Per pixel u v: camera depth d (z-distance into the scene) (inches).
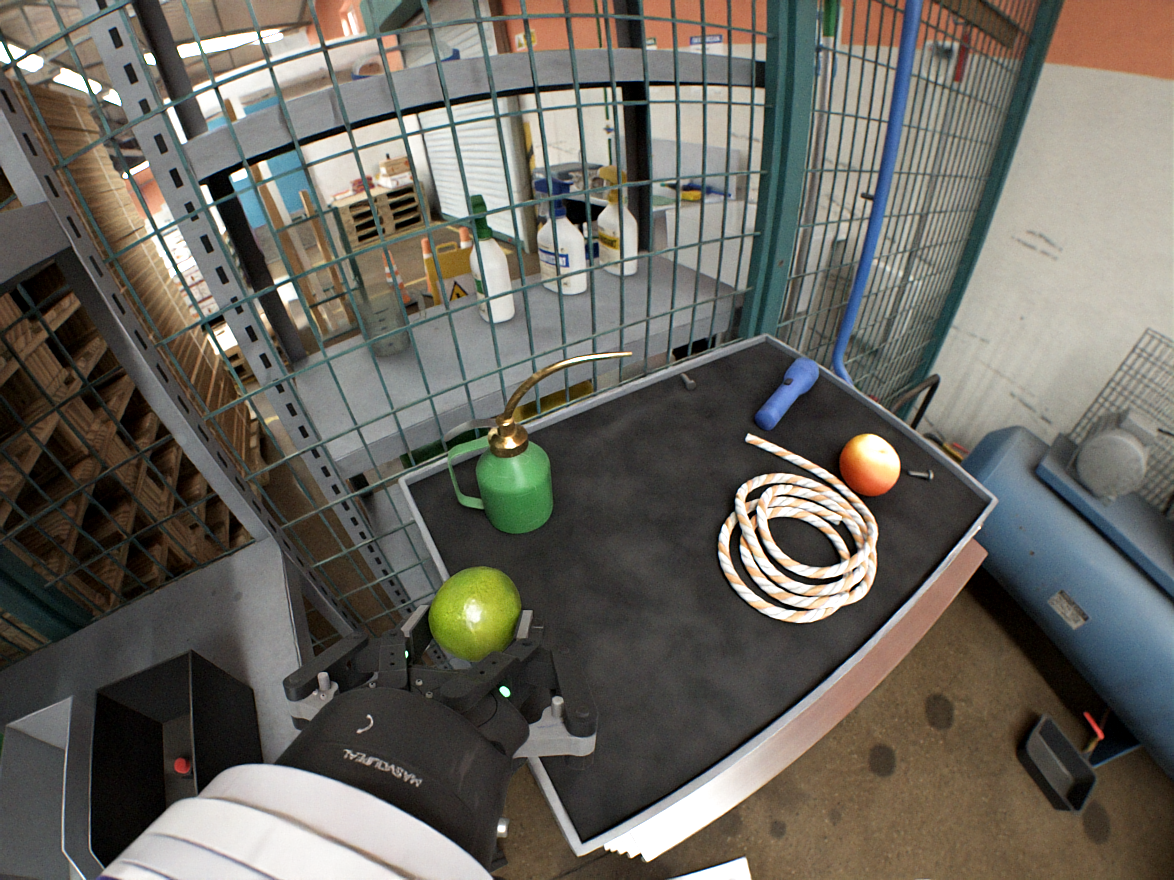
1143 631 15.74
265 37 236.97
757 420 20.14
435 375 27.97
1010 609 37.64
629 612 15.81
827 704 12.67
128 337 11.72
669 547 17.20
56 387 28.44
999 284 30.56
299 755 4.24
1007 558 30.51
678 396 23.08
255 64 151.90
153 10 13.44
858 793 33.24
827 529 15.44
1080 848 17.36
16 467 14.69
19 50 57.65
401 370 29.32
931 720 34.55
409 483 22.58
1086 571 21.49
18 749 12.04
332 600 25.65
